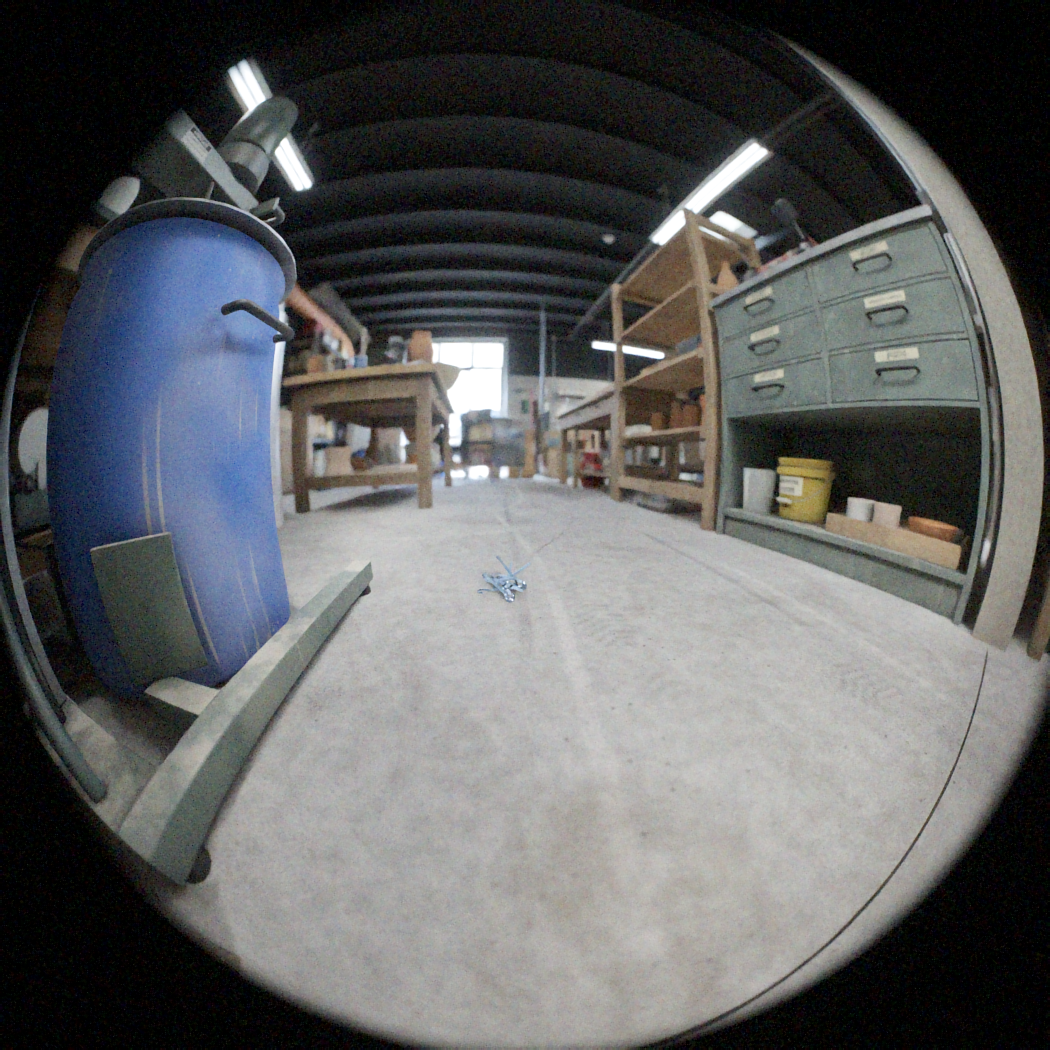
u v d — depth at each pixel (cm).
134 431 13.0
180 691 14.2
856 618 36.5
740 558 75.7
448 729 25.1
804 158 71.8
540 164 164.0
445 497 212.9
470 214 222.8
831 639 33.0
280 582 37.2
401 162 141.2
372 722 24.5
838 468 82.1
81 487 8.2
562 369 610.7
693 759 20.3
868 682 21.8
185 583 19.6
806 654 31.4
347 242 241.0
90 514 9.4
